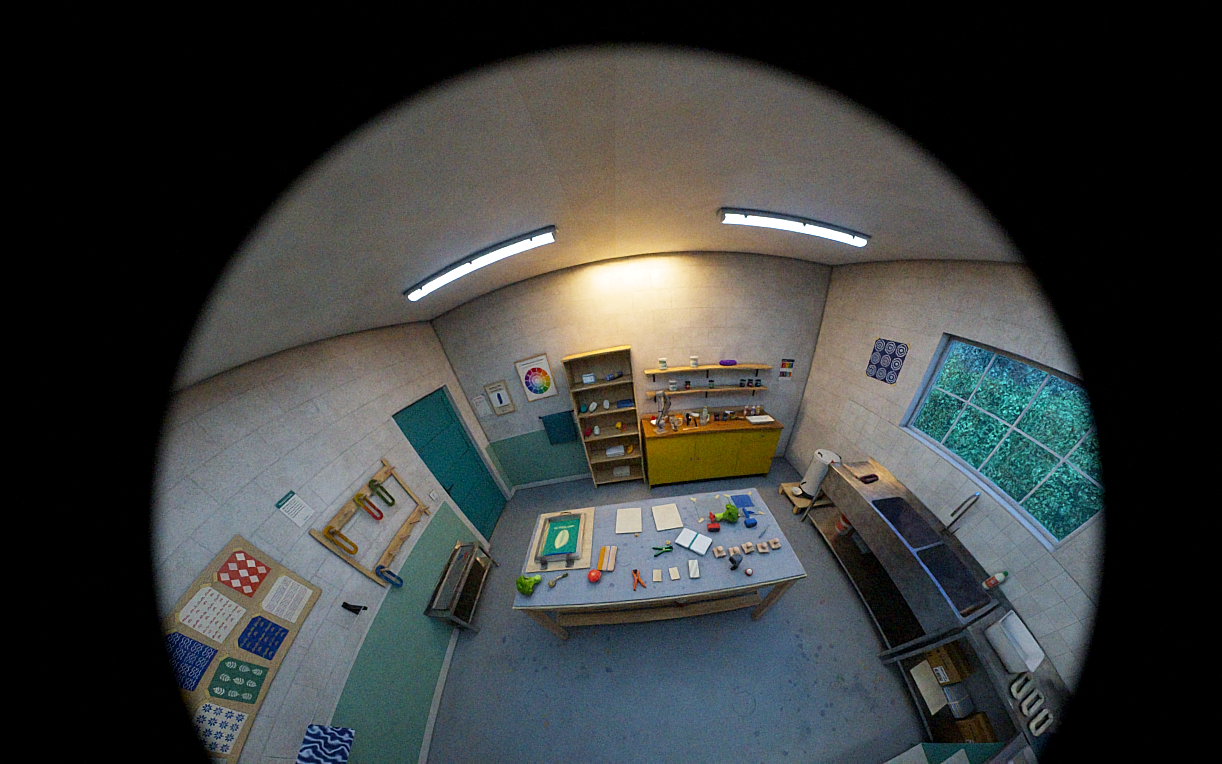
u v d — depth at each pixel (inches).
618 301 76.84
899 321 41.85
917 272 28.51
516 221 26.84
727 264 63.96
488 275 50.36
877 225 20.46
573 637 79.53
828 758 39.58
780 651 64.58
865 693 47.70
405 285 32.98
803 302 70.79
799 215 26.87
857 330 59.58
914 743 31.58
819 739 43.86
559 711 62.02
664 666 68.76
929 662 40.47
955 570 38.25
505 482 140.06
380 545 55.35
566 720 59.96
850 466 72.21
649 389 107.58
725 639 71.39
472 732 56.94
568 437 122.15
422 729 52.60
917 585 41.33
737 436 104.99
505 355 89.46
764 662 63.49
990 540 29.04
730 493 71.18
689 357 95.40
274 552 25.00
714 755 48.30
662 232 43.95
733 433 103.80
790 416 116.16
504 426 117.23
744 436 104.88
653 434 104.52
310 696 25.42
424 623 67.70
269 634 20.80
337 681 33.10
